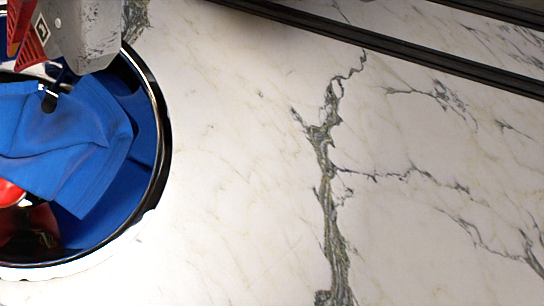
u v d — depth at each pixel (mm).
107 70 442
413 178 439
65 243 362
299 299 389
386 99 484
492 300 384
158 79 505
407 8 545
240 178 445
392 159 450
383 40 499
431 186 435
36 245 372
